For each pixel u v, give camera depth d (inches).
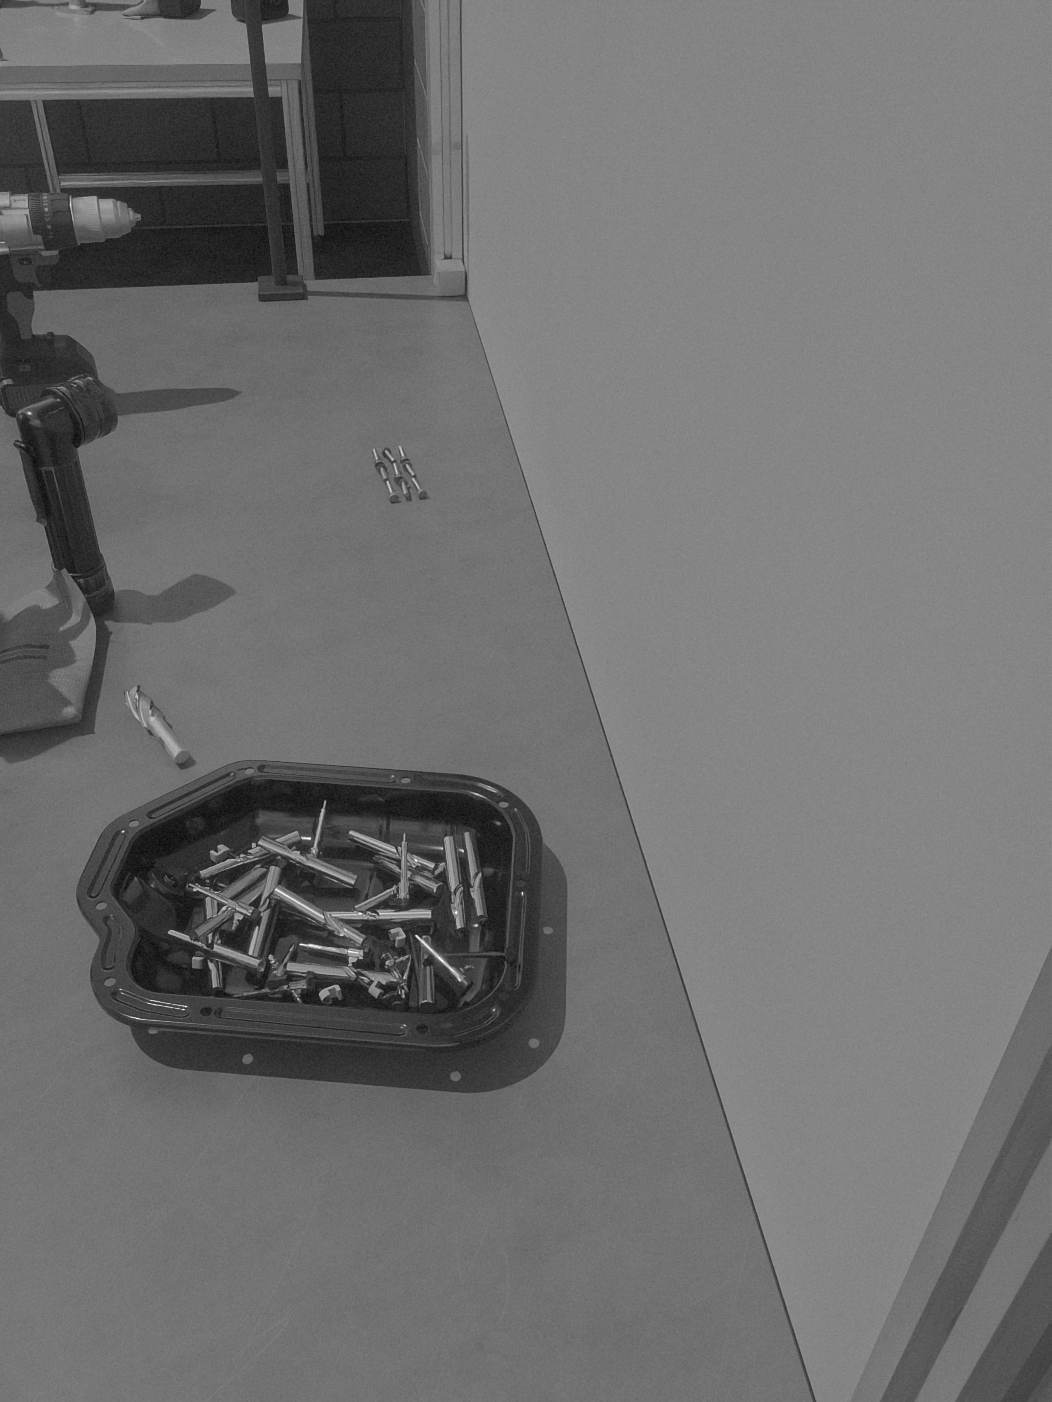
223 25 108.94
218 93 100.24
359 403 56.47
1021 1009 15.22
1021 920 15.05
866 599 18.75
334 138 158.84
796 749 22.27
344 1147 28.18
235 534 47.85
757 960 25.57
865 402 18.21
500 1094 29.29
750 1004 26.30
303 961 32.10
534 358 46.65
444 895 33.87
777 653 22.84
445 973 31.88
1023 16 13.44
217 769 35.11
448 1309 25.45
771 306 21.68
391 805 35.12
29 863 34.65
